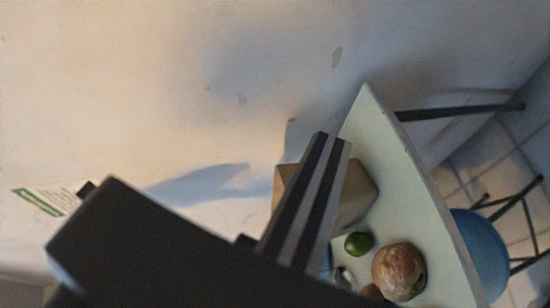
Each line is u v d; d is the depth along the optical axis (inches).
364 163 17.25
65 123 12.68
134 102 13.42
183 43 11.16
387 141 14.30
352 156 18.83
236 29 11.32
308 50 13.58
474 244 17.90
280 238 2.14
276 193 19.35
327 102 18.24
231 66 13.33
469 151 33.22
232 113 16.83
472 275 8.86
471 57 16.45
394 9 11.81
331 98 17.93
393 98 19.59
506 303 25.48
